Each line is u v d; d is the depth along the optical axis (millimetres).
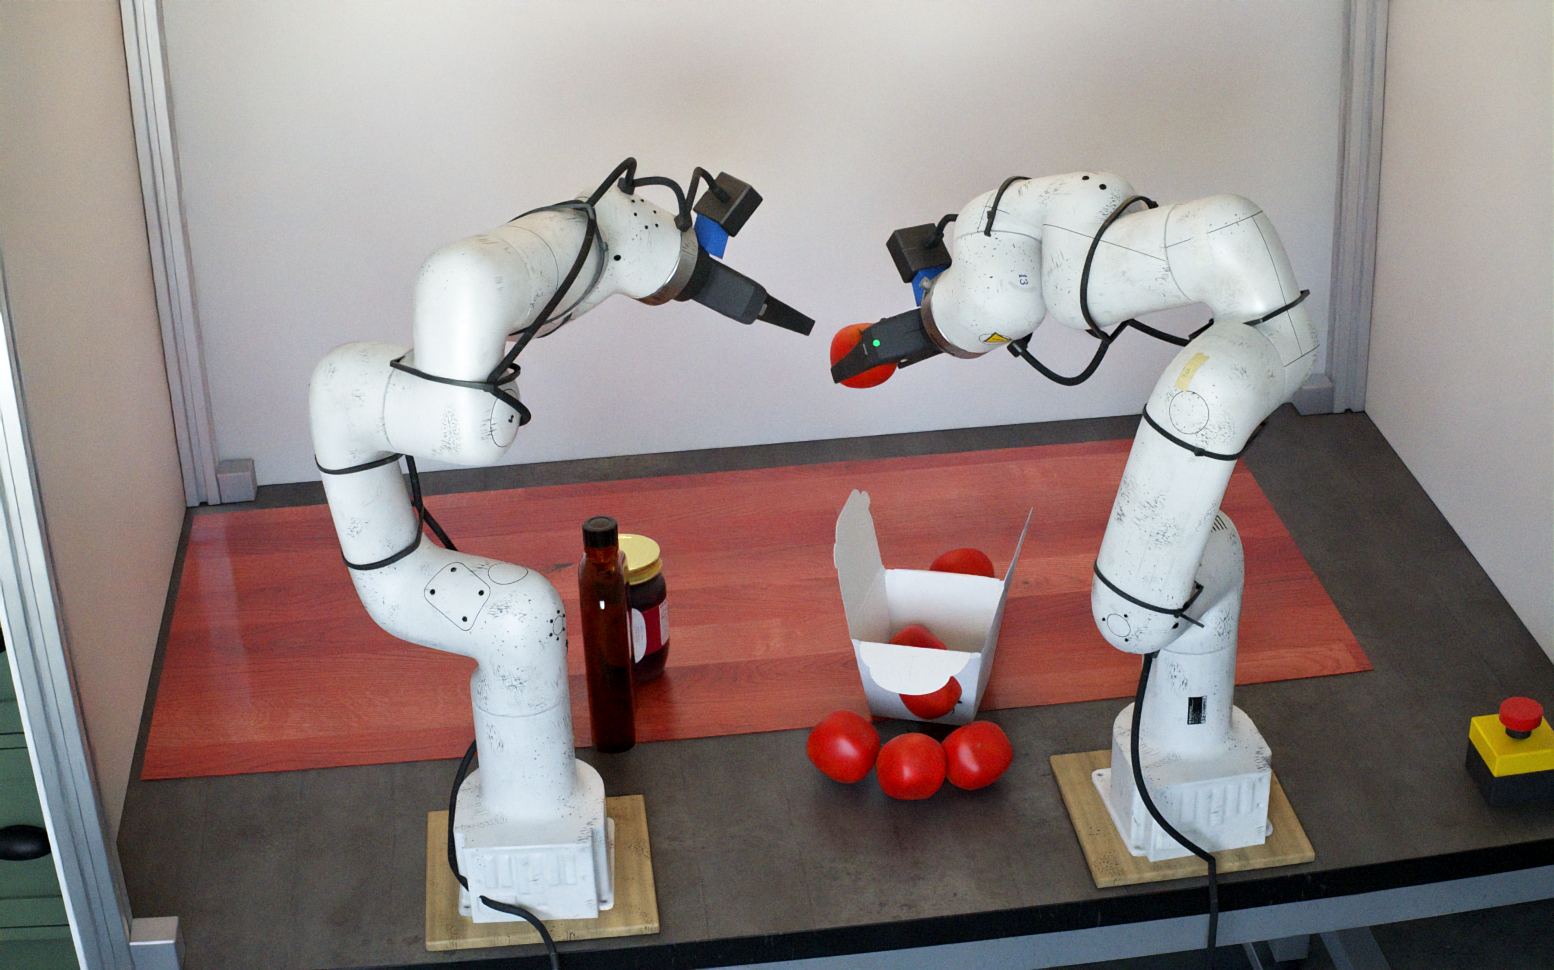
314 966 1906
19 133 1884
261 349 2623
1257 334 1777
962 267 1952
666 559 2508
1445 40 2398
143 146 2462
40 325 1931
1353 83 2592
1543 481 2249
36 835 3008
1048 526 2545
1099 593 1860
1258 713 2203
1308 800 2072
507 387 1765
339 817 2099
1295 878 1978
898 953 1973
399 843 2062
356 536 1867
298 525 2602
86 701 2000
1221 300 1808
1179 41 2590
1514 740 2042
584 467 2709
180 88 2480
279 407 2656
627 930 1933
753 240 2636
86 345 2129
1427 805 2054
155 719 2249
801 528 2560
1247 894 1979
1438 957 3127
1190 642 1944
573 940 1934
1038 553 2493
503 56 2511
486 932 1929
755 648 2341
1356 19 2558
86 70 2195
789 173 2607
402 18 2479
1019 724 2204
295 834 2076
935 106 2592
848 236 2647
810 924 1945
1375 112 2610
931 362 2726
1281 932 2015
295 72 2490
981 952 1983
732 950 1939
